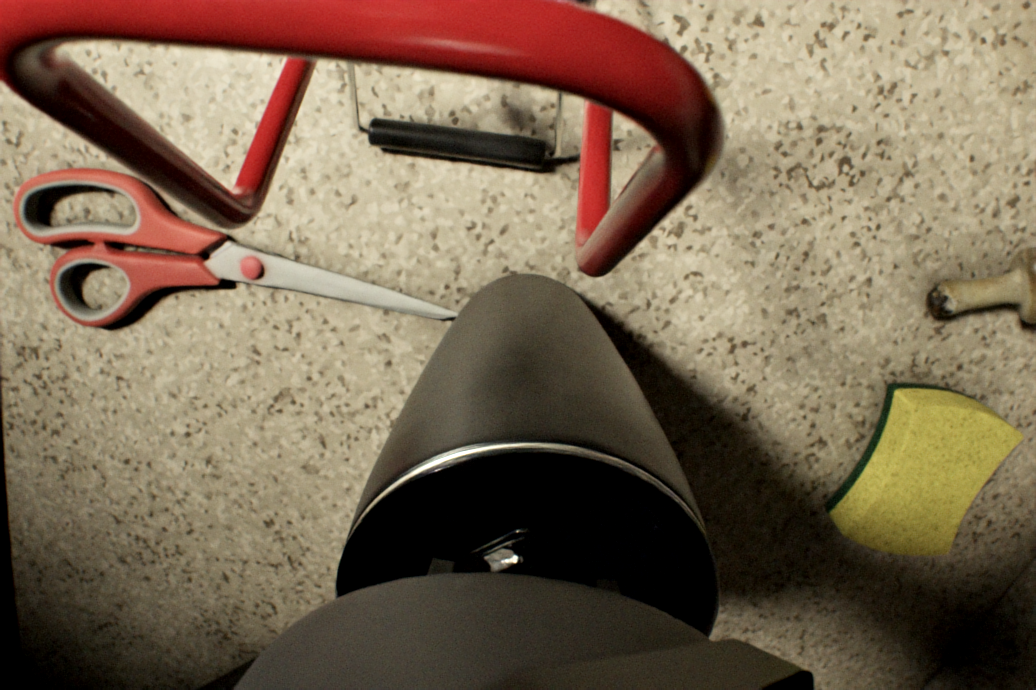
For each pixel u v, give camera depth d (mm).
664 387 309
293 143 263
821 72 250
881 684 402
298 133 261
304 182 270
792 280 287
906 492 302
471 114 259
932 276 285
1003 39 243
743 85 253
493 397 146
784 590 364
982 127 257
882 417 311
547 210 275
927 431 288
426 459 131
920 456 294
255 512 341
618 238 88
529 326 194
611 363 186
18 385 310
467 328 210
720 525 343
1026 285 260
